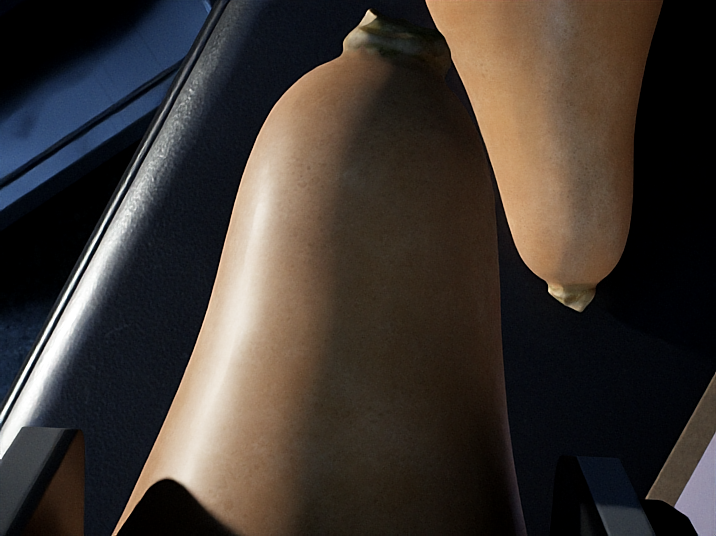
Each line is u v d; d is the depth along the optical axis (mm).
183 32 1226
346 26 449
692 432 412
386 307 176
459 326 179
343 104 185
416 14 447
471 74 404
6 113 1229
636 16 391
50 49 1223
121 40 1231
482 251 186
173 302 438
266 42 450
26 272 1357
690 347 420
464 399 177
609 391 420
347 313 175
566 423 419
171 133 450
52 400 436
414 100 185
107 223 449
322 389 172
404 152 182
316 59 448
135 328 437
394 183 180
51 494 163
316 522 167
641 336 422
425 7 447
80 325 440
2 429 440
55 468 166
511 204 408
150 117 1235
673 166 430
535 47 388
